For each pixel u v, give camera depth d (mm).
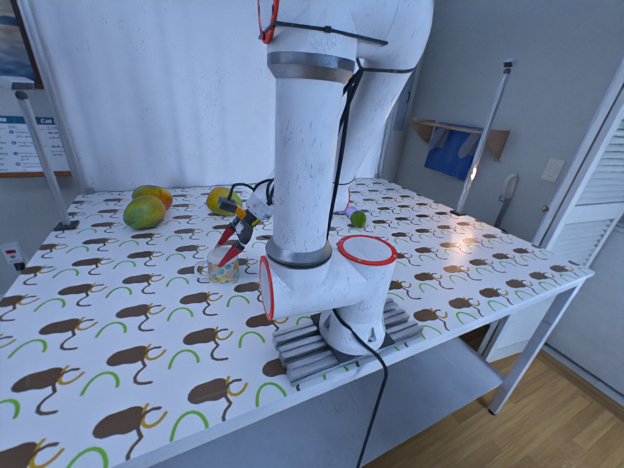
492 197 1940
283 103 352
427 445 1293
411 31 342
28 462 396
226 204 697
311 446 1046
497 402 1410
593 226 1432
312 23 296
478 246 1150
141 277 787
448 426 1379
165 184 1460
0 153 1400
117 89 1214
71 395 483
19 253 1656
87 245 911
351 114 480
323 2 288
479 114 1946
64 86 1136
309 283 452
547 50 1561
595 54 1392
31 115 835
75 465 397
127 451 417
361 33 326
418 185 2519
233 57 1338
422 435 1331
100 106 1204
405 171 2639
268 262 463
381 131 1901
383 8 311
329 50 309
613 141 1141
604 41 1358
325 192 407
